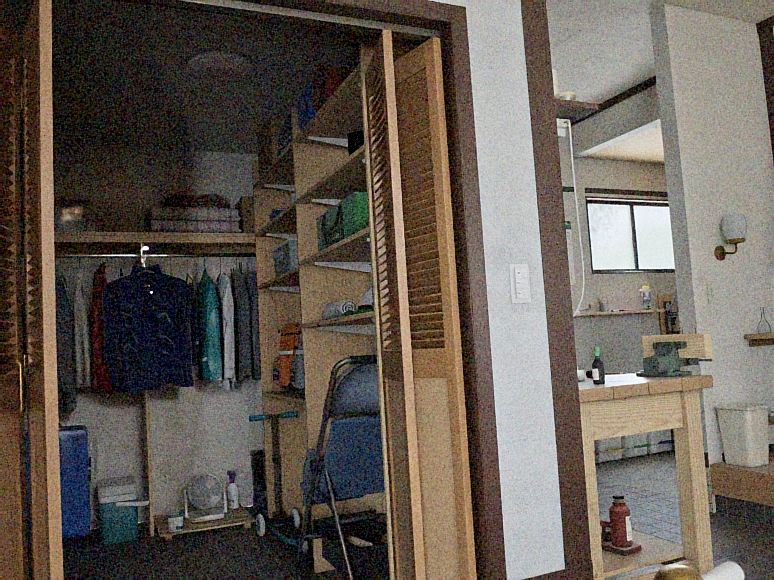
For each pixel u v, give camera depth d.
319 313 3.184
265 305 4.013
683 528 2.325
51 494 1.487
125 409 4.219
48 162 1.551
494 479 1.898
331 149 3.289
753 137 4.037
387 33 1.948
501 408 1.946
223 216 4.188
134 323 3.679
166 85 3.424
